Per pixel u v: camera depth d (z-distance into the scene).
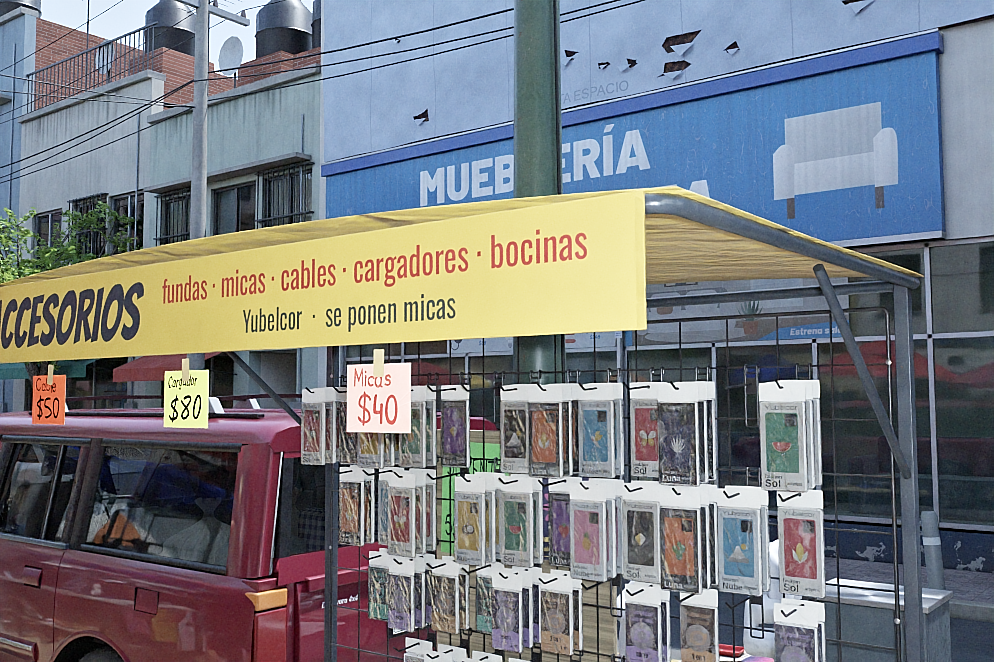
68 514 4.489
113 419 4.544
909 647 1.694
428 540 2.308
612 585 2.043
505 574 2.083
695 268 1.718
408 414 1.183
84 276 1.655
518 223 1.098
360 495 2.403
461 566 2.250
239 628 3.597
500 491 2.186
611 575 1.960
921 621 1.696
